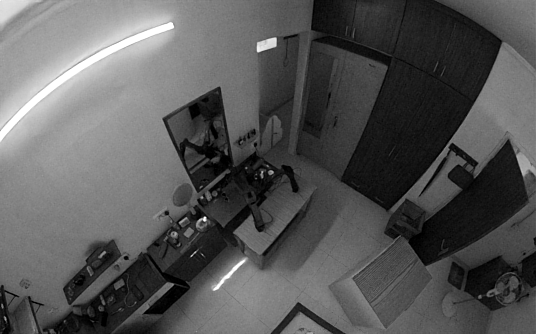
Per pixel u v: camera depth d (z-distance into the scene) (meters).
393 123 1.849
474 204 1.177
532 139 0.604
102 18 0.516
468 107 1.113
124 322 1.169
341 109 2.253
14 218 0.460
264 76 3.373
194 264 1.907
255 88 1.708
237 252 2.389
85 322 0.983
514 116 0.728
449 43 0.937
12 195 0.438
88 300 1.147
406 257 1.531
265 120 3.145
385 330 1.627
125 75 0.796
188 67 1.082
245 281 2.154
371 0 1.174
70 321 0.891
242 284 2.129
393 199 2.448
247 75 1.534
